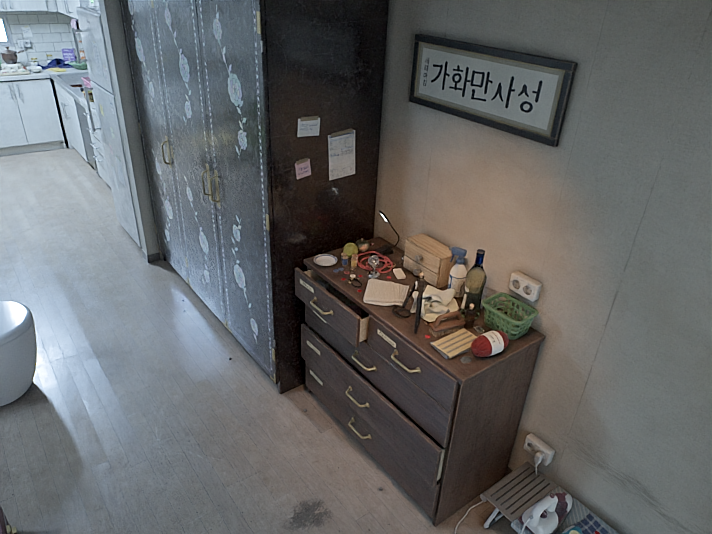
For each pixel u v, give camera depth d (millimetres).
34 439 2544
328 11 2100
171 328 3353
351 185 2556
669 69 1472
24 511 2214
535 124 1840
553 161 1839
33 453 2472
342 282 2337
